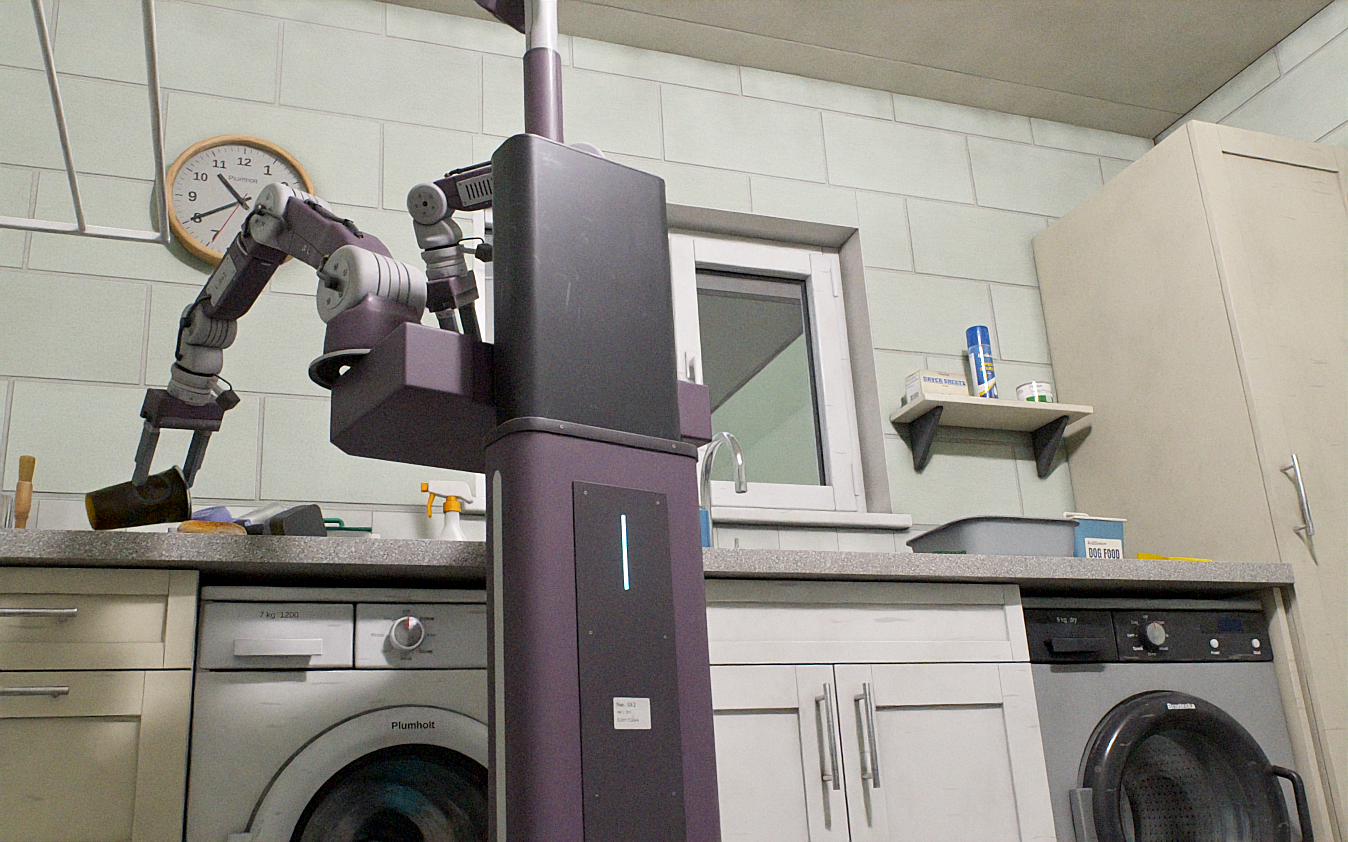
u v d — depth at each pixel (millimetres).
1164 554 2736
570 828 1176
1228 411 2582
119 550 1652
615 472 1332
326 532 1925
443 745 1749
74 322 2331
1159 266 2800
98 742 1615
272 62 2648
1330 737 2313
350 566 1771
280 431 2404
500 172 1427
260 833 1630
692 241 2996
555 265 1382
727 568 1961
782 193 3022
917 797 2005
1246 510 2522
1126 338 2891
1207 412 2637
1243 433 2540
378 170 2657
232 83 2600
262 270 1760
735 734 1929
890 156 3184
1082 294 3052
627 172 1493
